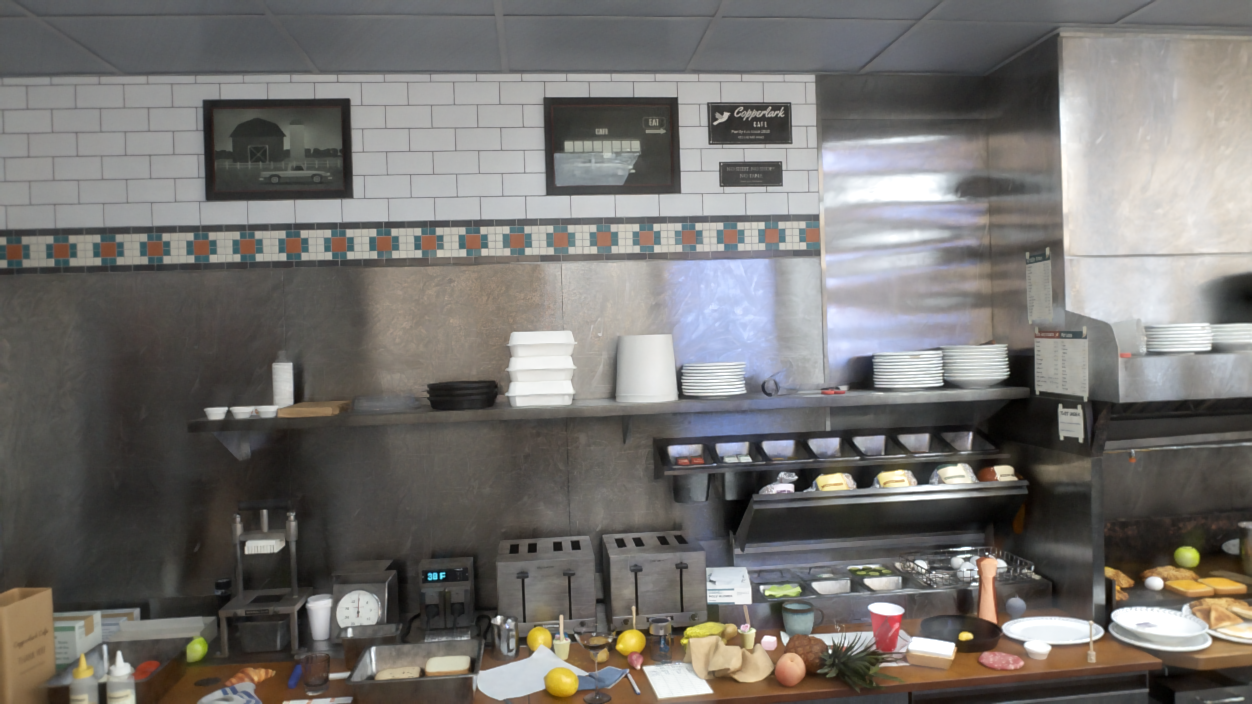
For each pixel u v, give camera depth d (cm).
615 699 214.6
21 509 276.7
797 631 251.4
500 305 292.5
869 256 306.2
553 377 268.4
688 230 299.3
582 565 258.9
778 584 280.2
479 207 291.4
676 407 267.9
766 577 289.1
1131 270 270.0
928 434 301.6
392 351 288.9
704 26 254.1
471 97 290.7
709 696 214.6
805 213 303.5
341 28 245.9
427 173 289.5
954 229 309.5
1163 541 310.9
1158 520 311.0
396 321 288.9
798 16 248.4
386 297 288.5
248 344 283.8
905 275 307.7
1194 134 271.5
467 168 290.8
